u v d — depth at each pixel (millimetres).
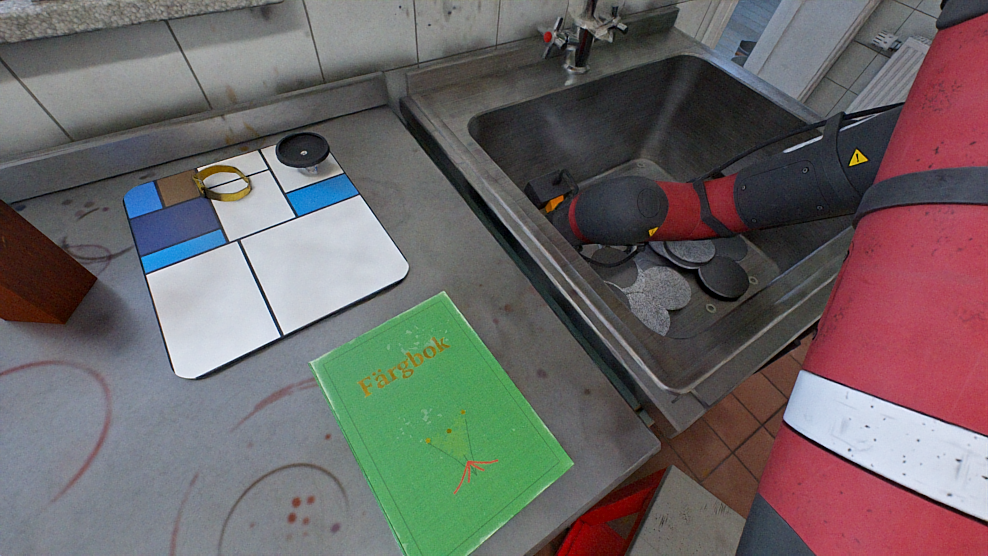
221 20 484
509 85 718
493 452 352
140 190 504
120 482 332
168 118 526
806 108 760
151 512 322
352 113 637
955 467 164
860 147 392
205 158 552
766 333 470
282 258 465
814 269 531
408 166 579
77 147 476
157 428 357
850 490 184
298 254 471
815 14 1570
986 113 185
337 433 368
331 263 467
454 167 597
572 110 784
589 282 487
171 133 517
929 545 164
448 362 396
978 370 165
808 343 1487
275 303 432
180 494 331
